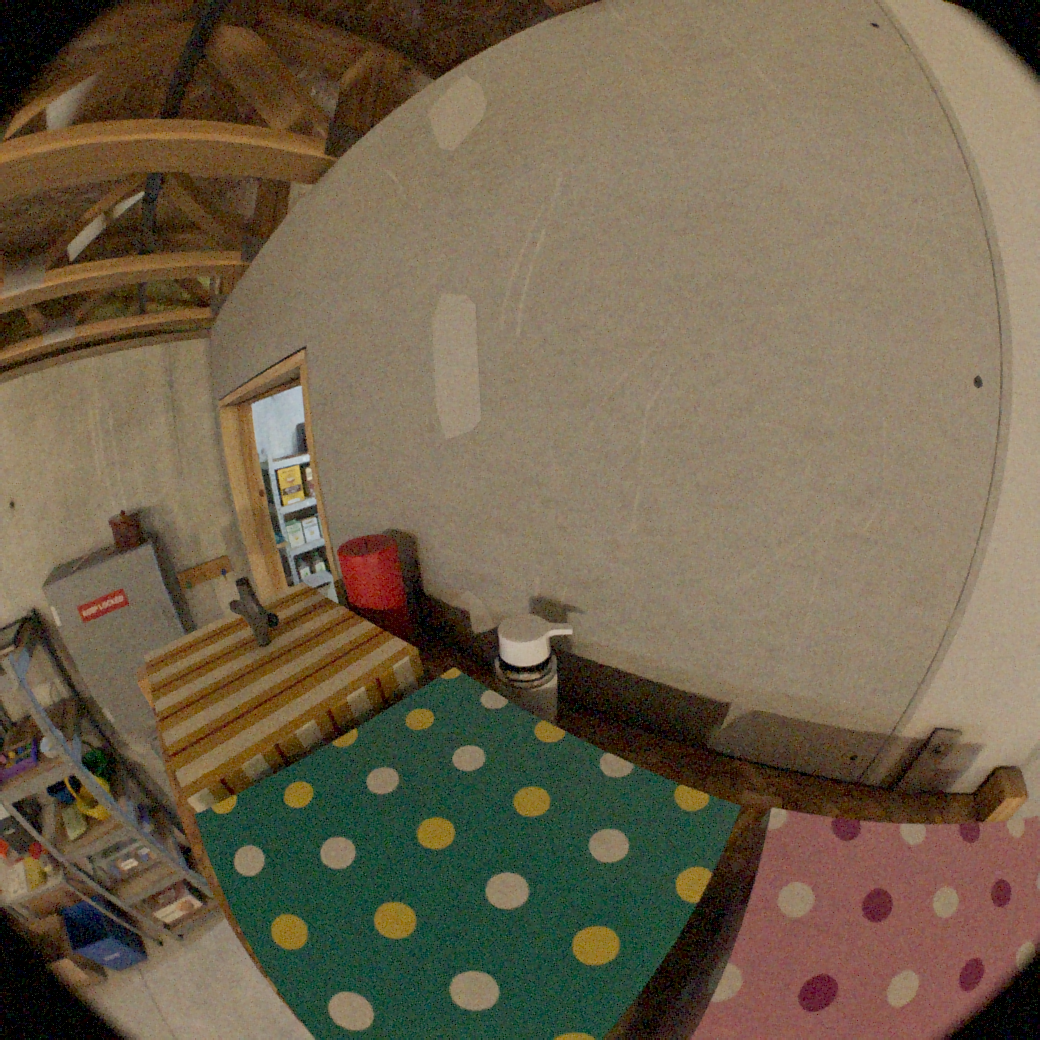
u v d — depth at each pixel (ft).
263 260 1.836
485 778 0.610
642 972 0.237
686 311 0.683
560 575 1.072
